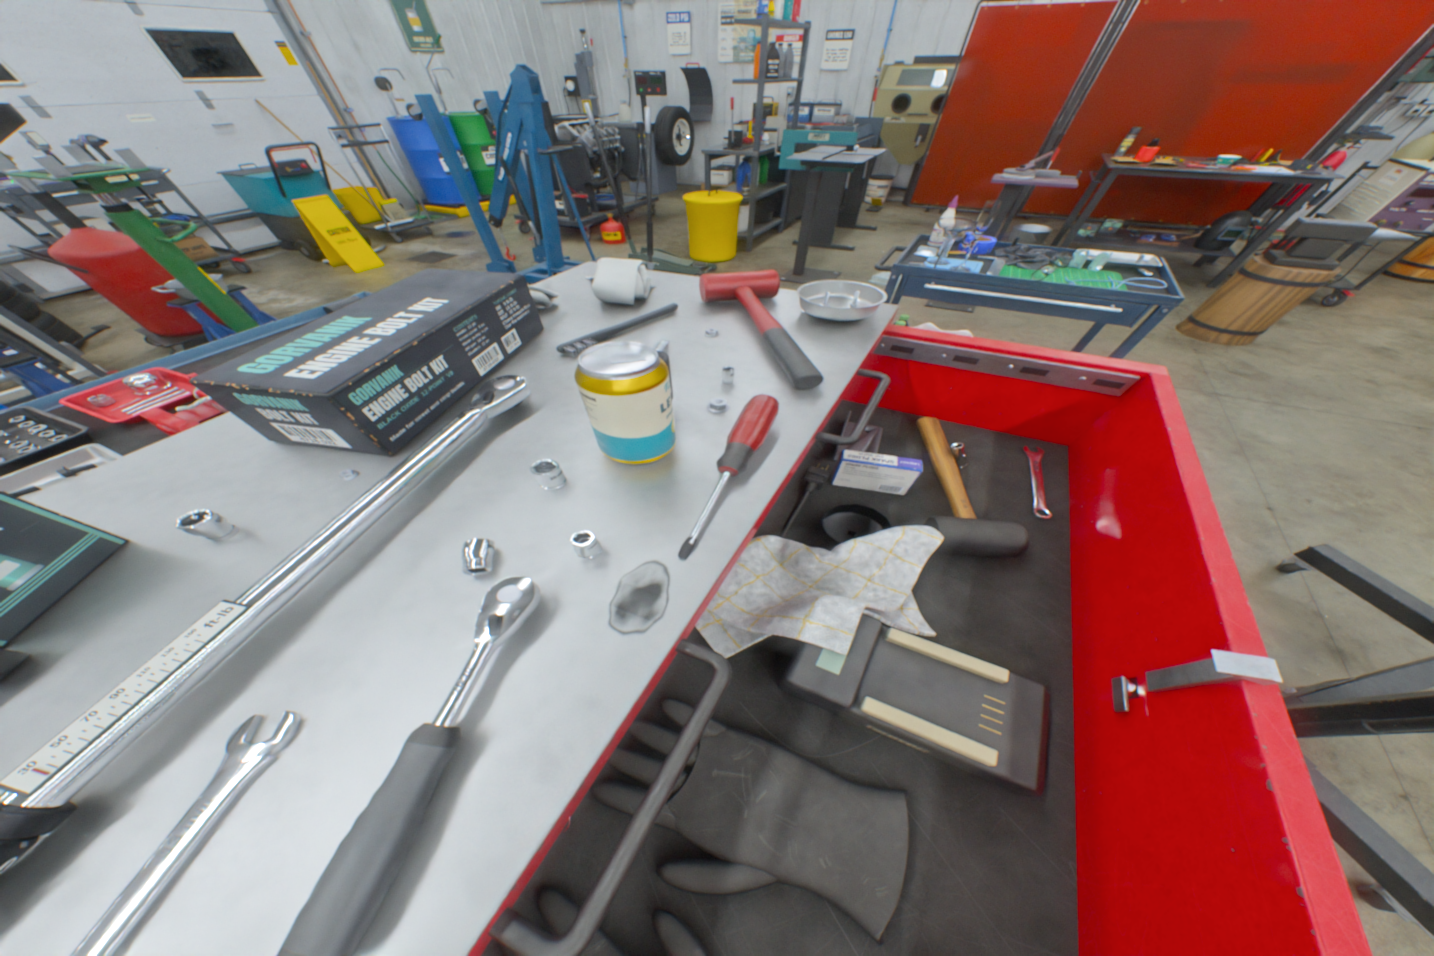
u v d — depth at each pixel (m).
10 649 0.270
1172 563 0.384
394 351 0.386
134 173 3.071
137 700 0.220
